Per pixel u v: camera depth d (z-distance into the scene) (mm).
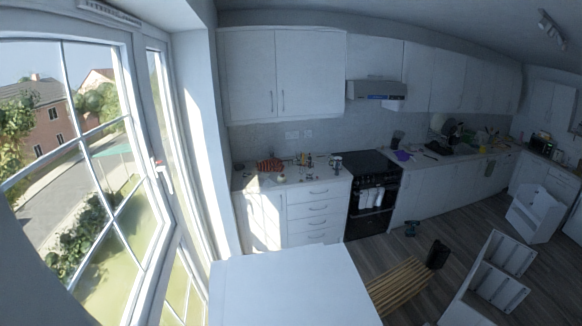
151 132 821
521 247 1429
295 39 1556
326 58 1667
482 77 2047
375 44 1681
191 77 1190
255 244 2014
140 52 703
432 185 2216
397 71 1827
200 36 1099
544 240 1700
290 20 1748
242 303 731
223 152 1544
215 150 1420
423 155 2253
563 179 1751
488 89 2145
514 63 2429
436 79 1940
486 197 2832
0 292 54
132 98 694
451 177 2248
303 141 2286
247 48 1519
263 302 737
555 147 2034
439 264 1770
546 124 2243
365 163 2142
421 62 1828
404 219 2346
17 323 58
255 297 757
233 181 1852
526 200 2137
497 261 1673
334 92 1807
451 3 1089
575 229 1464
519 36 1253
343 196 1981
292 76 1682
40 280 96
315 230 2090
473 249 1958
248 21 1685
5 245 72
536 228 1763
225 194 1576
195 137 1353
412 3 1281
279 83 1686
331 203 1982
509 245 1549
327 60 1676
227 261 949
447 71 1923
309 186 1849
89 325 132
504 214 2394
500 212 2452
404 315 1456
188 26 969
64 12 279
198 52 1137
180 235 1030
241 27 1440
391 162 2146
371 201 2005
